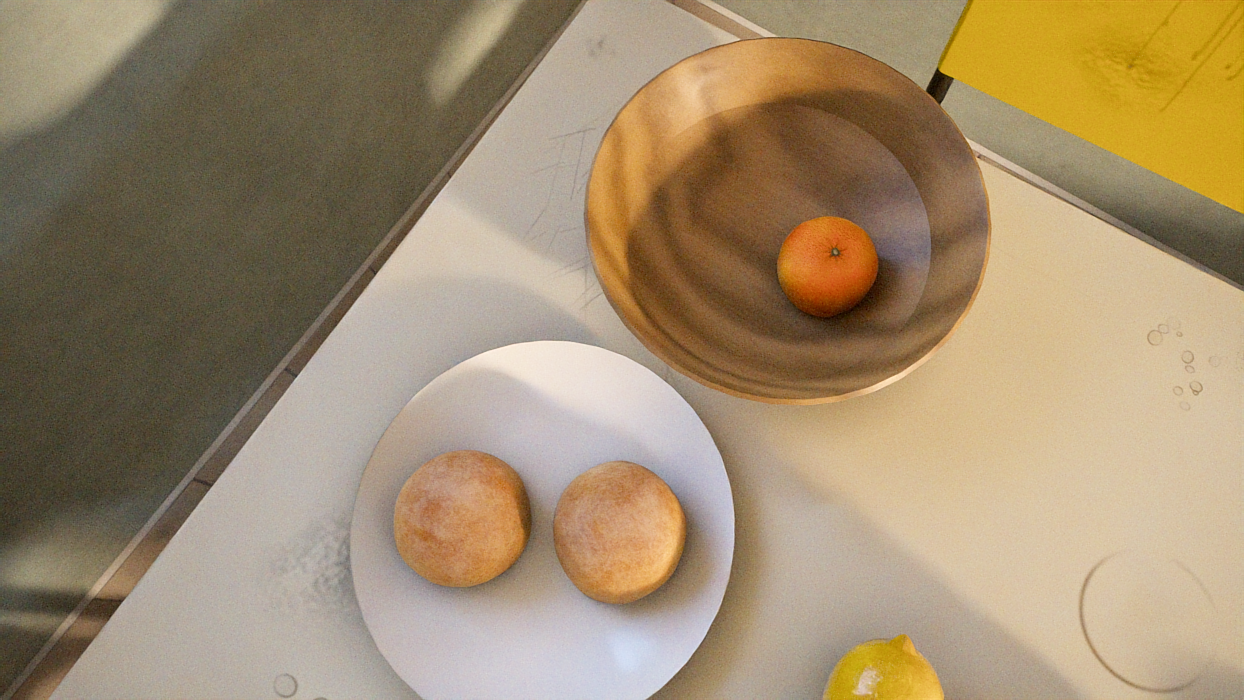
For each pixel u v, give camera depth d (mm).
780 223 600
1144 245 600
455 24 1168
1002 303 588
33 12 677
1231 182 723
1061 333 580
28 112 717
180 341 1034
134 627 526
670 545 496
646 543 488
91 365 930
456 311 590
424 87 1185
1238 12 620
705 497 533
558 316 588
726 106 593
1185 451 554
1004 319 584
